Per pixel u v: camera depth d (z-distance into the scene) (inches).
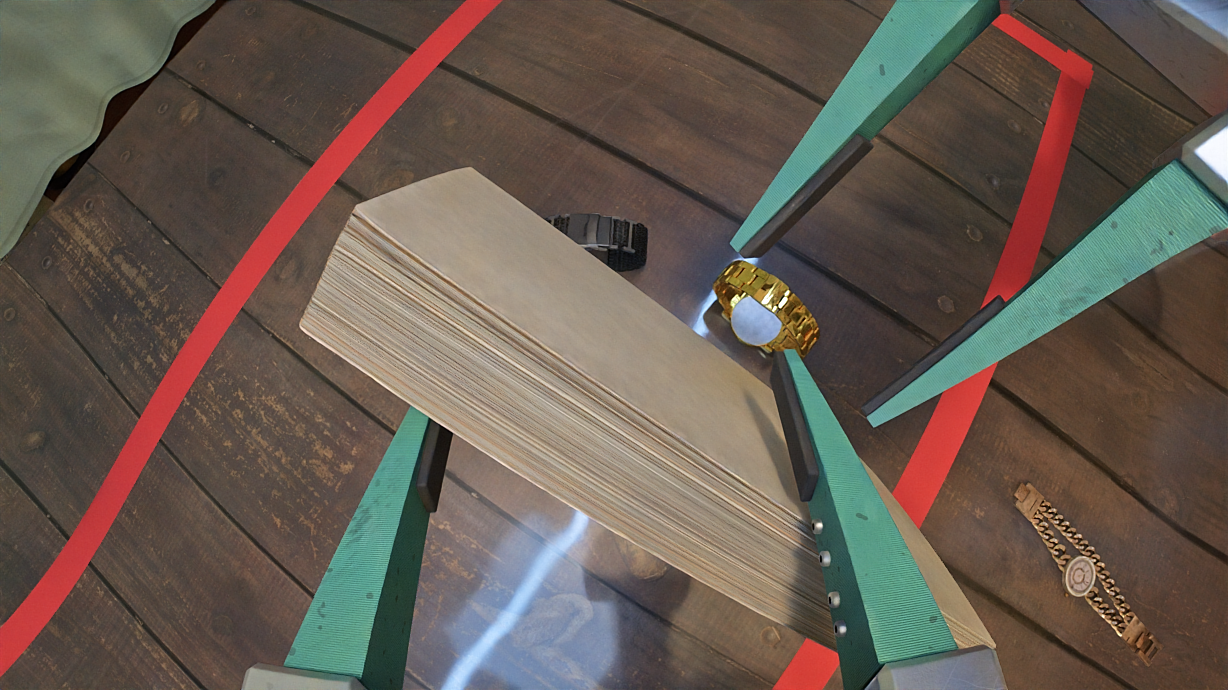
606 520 4.46
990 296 17.07
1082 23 19.92
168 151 19.39
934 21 3.44
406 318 3.86
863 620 3.19
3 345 17.72
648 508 4.44
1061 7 20.13
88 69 18.86
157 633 15.18
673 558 4.60
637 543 4.55
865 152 4.26
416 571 4.02
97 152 19.66
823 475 4.04
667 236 17.76
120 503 16.19
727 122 18.66
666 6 19.94
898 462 16.01
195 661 14.98
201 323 17.59
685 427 4.46
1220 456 15.51
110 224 18.75
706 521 4.50
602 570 15.60
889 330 16.91
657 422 4.18
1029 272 17.23
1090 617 14.55
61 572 15.64
